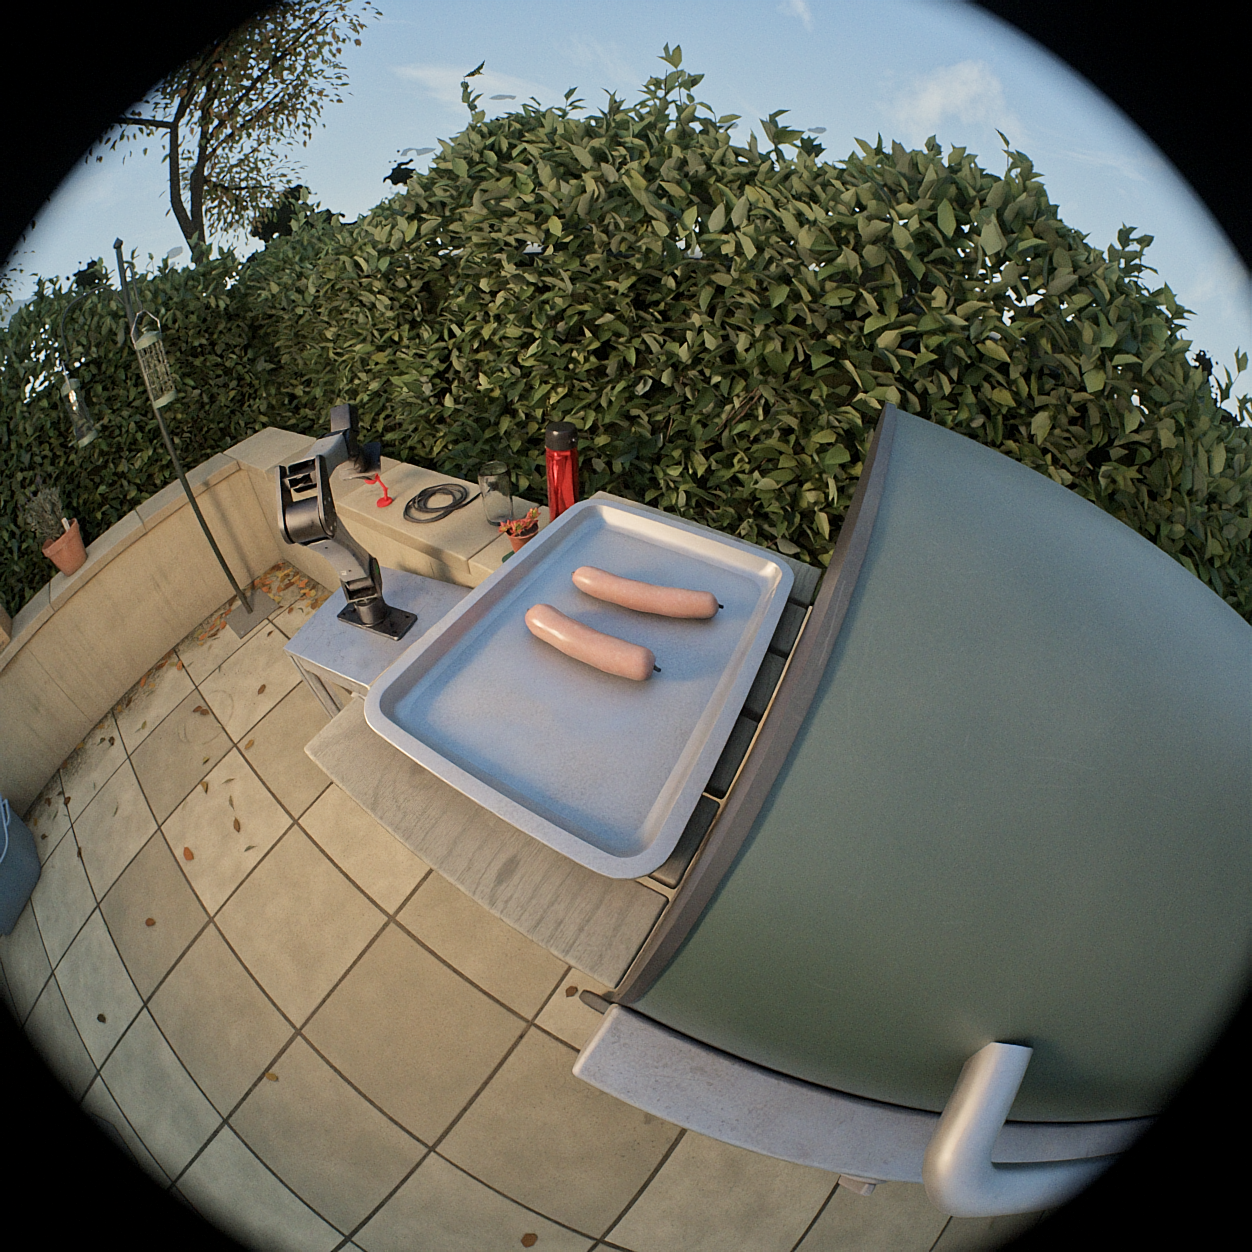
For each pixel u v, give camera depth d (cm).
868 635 11.5
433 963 85.3
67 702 96.1
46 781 86.0
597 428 128.3
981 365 59.5
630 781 28.8
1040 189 38.3
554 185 69.9
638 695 33.4
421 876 99.7
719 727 29.7
